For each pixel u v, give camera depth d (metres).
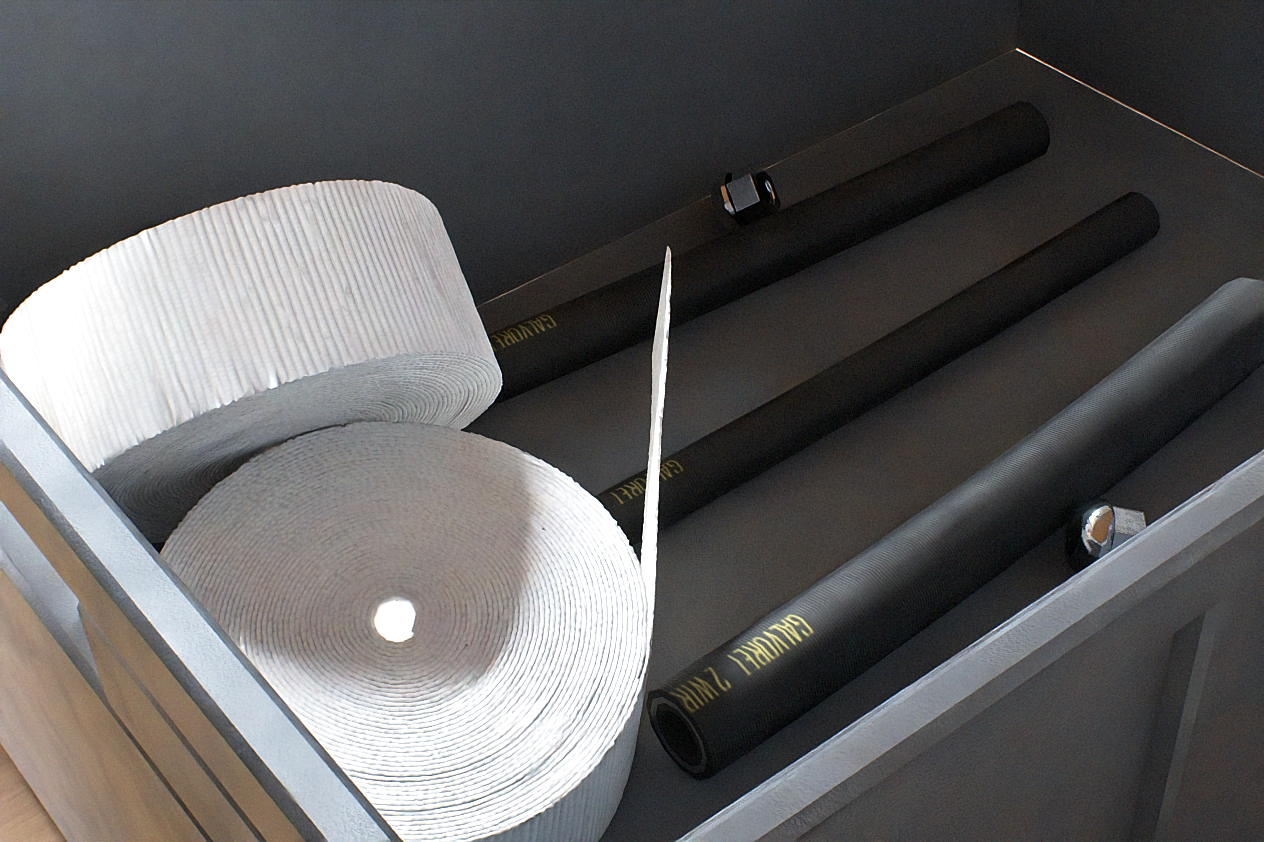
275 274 0.476
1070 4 0.768
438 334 0.495
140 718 0.344
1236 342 0.611
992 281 0.648
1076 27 0.771
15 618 0.413
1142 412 0.585
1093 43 0.767
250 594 0.480
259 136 0.587
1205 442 0.611
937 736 0.289
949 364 0.645
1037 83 0.778
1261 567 0.334
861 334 0.659
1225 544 0.319
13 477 0.342
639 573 0.496
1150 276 0.678
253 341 0.470
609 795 0.486
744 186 0.690
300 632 0.481
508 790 0.452
